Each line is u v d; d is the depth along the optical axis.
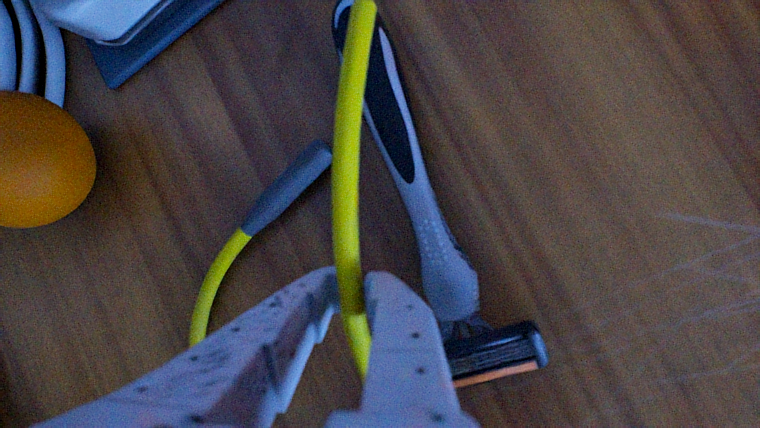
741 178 0.132
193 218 0.186
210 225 0.184
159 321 0.192
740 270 0.132
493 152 0.152
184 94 0.187
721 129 0.133
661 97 0.137
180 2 0.179
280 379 0.089
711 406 0.135
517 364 0.133
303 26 0.171
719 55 0.133
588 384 0.144
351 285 0.109
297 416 0.174
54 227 0.208
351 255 0.107
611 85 0.141
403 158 0.146
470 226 0.154
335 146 0.104
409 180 0.146
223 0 0.179
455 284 0.142
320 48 0.169
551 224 0.147
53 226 0.208
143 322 0.194
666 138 0.137
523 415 0.150
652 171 0.138
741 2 0.131
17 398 0.216
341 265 0.107
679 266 0.136
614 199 0.141
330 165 0.169
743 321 0.132
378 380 0.074
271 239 0.176
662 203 0.138
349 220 0.105
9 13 0.215
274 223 0.175
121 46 0.184
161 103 0.190
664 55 0.137
